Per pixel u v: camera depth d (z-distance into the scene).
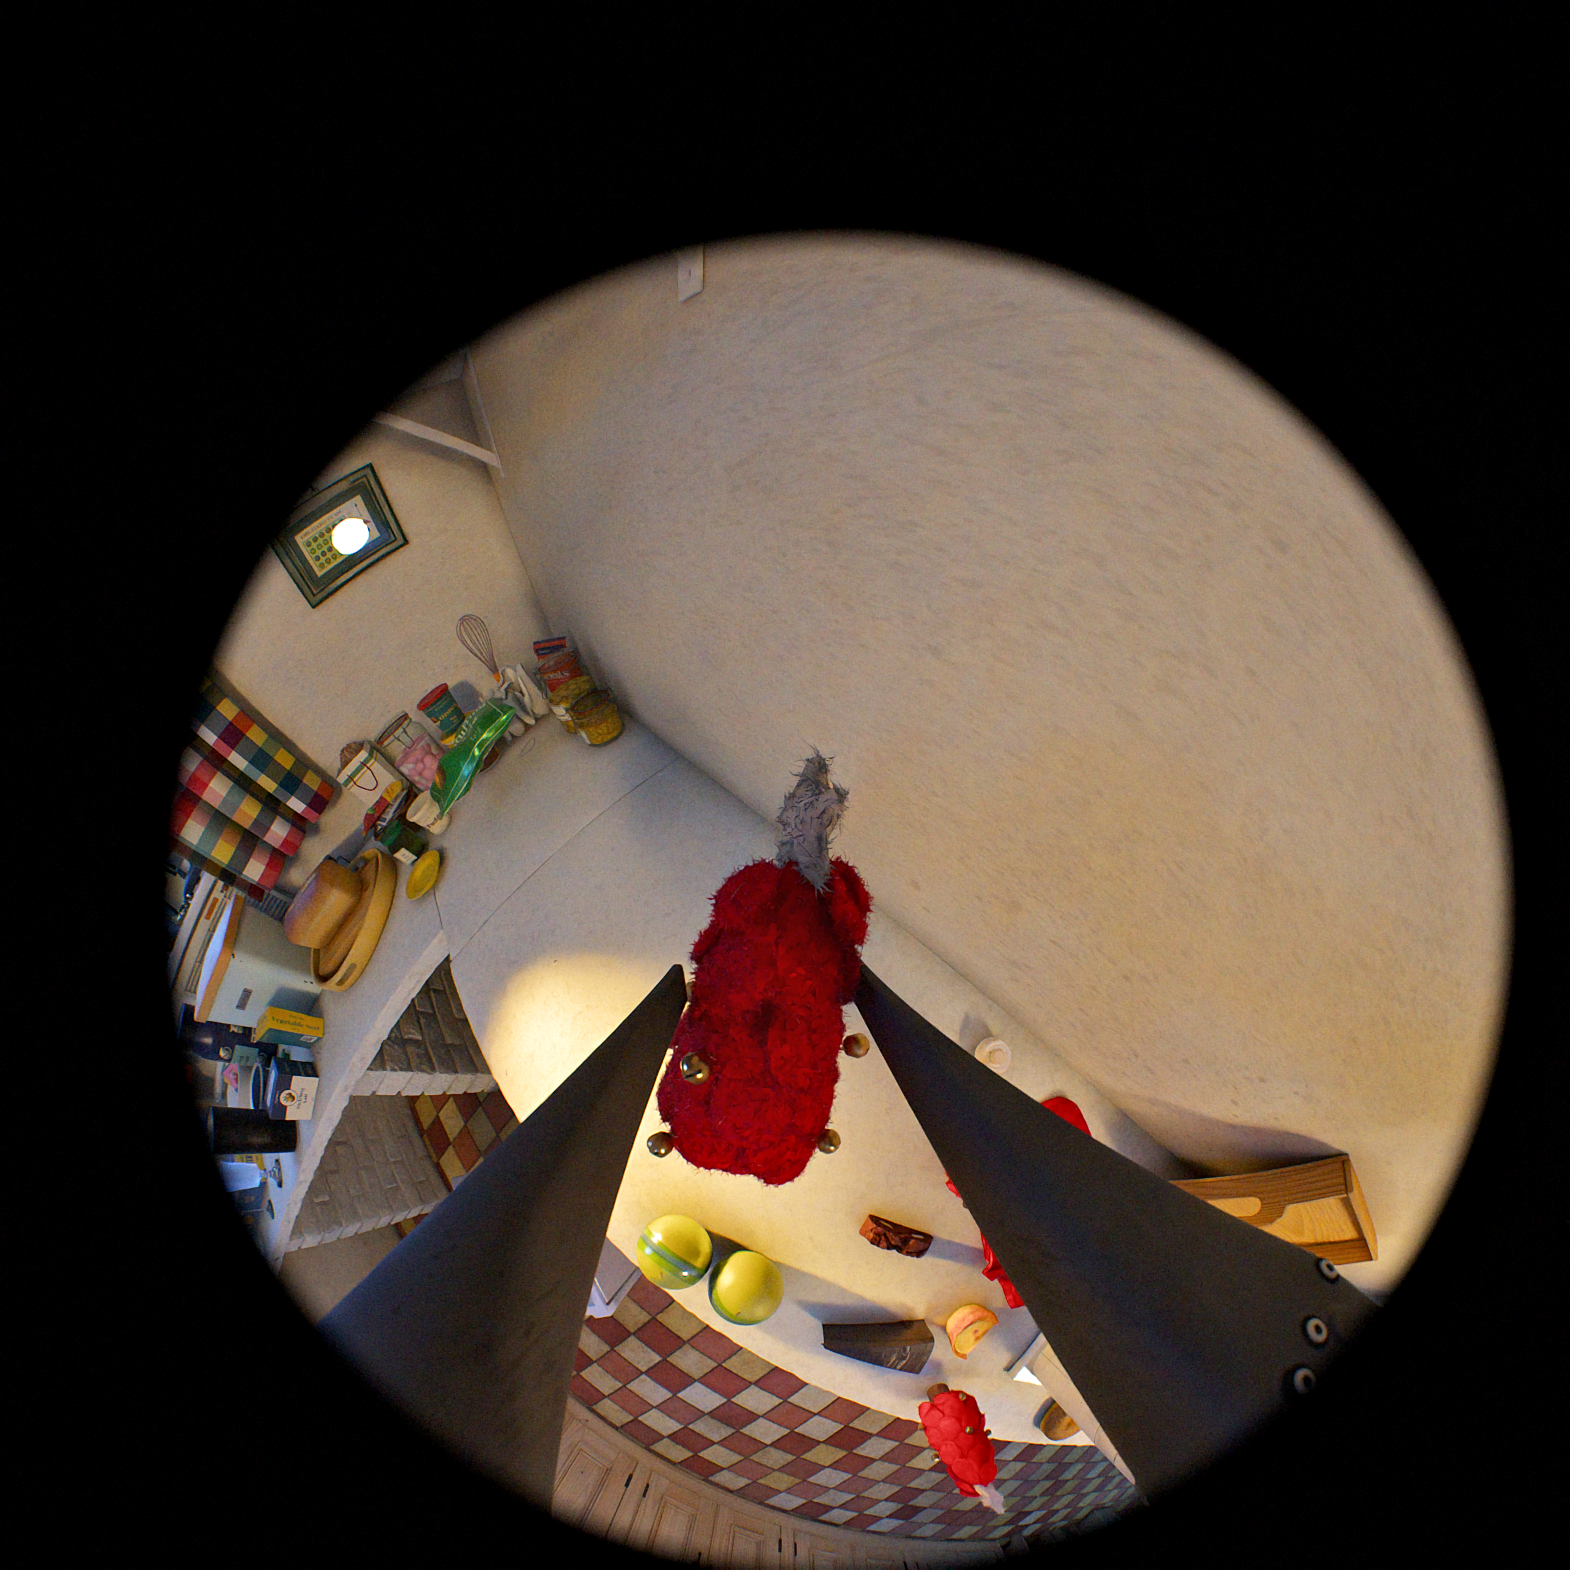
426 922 0.323
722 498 0.121
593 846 0.420
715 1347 0.511
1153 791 0.117
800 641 0.197
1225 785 0.086
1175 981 0.168
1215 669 0.063
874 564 0.124
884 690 0.190
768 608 0.186
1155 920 0.158
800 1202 0.271
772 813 0.439
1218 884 0.113
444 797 0.300
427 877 0.347
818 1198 0.274
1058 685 0.119
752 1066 0.084
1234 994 0.131
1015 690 0.136
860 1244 0.253
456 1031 0.554
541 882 0.386
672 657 0.307
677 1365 0.441
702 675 0.301
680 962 0.368
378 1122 0.420
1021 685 0.132
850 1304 0.216
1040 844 0.194
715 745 0.404
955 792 0.215
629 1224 0.229
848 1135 0.308
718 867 0.426
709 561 0.173
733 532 0.143
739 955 0.078
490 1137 0.695
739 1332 0.185
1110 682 0.100
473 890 0.362
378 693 0.237
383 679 0.232
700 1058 0.079
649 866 0.417
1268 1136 0.136
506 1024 0.297
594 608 0.321
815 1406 0.407
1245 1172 0.180
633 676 0.411
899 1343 0.172
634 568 0.215
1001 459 0.054
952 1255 0.249
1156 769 0.110
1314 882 0.065
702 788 0.483
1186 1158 0.274
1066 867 0.190
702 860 0.428
